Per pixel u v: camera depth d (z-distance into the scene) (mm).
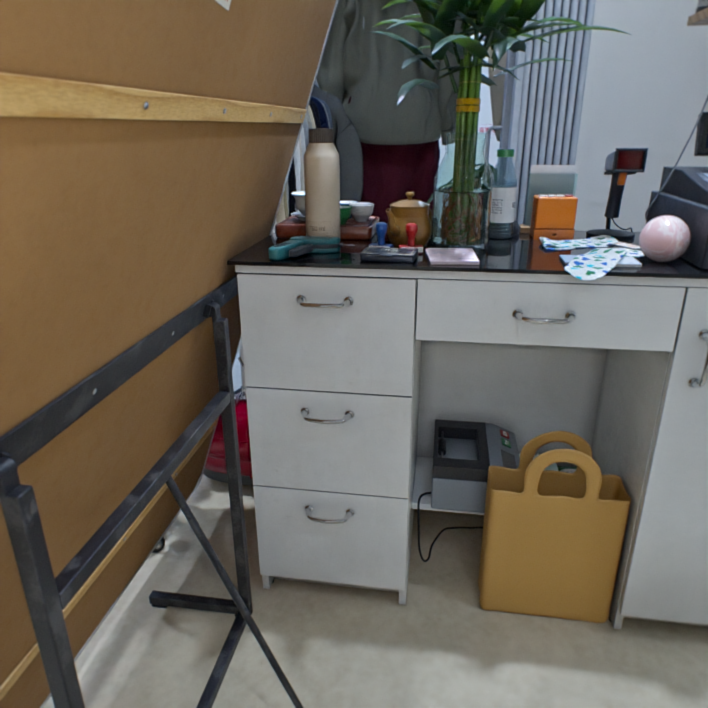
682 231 1106
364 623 1448
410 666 1332
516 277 1131
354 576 1455
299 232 1426
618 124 1691
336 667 1330
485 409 1707
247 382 1306
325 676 1309
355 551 1427
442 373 1688
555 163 1527
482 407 1707
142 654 1367
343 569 1453
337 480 1362
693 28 1581
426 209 1277
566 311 1139
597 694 1263
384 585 1450
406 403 1263
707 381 1145
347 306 1206
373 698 1258
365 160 2359
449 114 2288
